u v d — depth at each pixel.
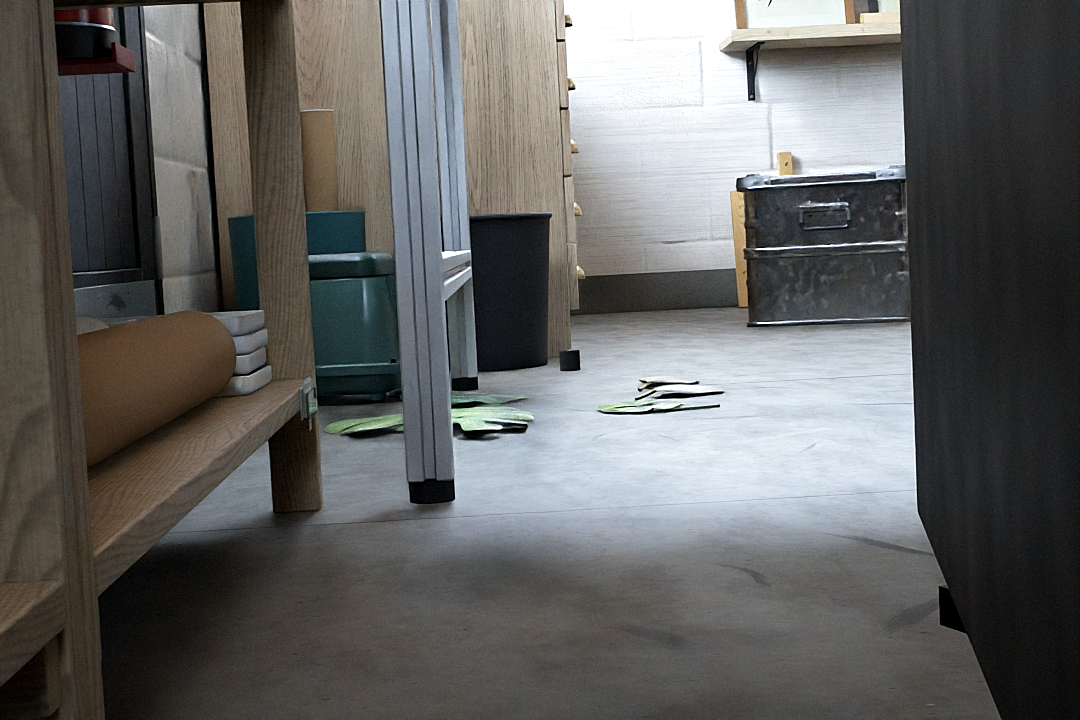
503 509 1.468
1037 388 0.244
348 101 3.246
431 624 1.038
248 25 1.481
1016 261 0.262
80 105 2.266
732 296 5.057
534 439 1.969
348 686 0.901
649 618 1.024
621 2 4.982
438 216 1.503
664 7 4.987
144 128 2.654
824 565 1.156
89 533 0.649
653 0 4.983
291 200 1.494
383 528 1.401
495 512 1.454
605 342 3.684
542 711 0.835
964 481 0.367
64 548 0.610
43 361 0.603
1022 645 0.274
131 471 0.905
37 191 0.600
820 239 3.897
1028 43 0.239
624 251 5.035
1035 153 0.236
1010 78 0.261
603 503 1.472
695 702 0.837
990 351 0.305
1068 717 0.226
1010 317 0.273
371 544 1.328
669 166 5.022
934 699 0.820
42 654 0.593
